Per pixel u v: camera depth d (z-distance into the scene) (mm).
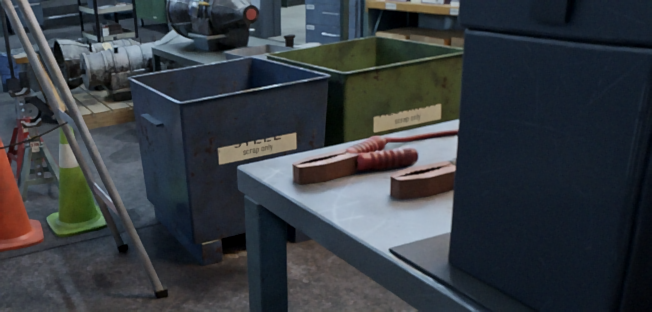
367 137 2357
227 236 2321
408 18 5007
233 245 2461
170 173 2354
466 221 441
